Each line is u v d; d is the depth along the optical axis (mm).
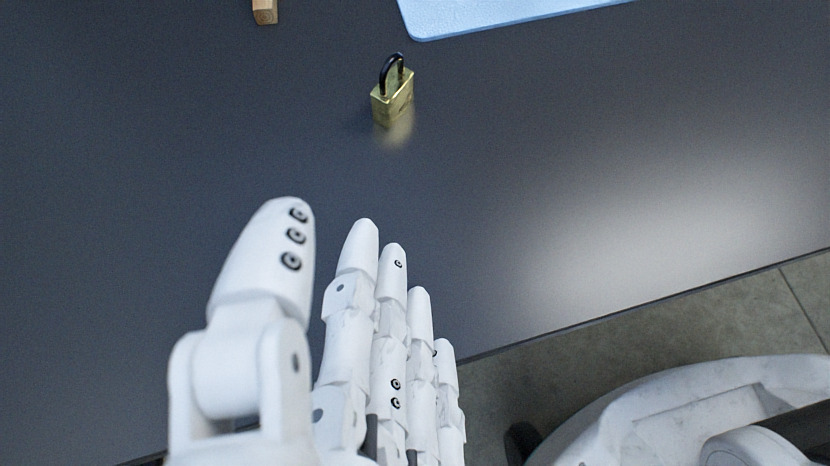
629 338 1112
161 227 331
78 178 342
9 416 285
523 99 381
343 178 350
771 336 1126
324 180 349
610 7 419
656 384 759
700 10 421
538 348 1097
